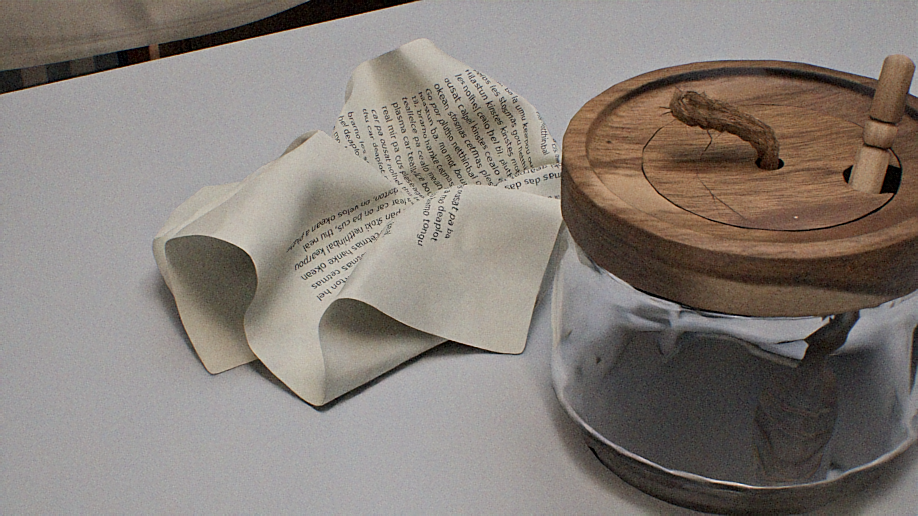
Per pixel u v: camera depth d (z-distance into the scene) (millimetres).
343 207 583
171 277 572
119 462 527
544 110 718
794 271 440
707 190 476
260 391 556
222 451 531
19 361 575
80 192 671
